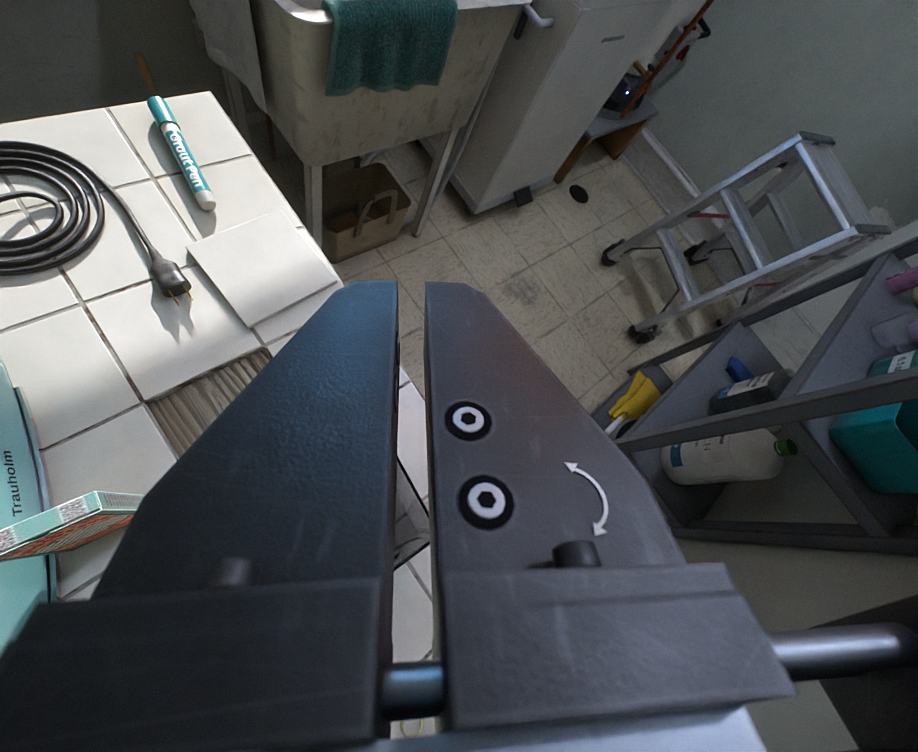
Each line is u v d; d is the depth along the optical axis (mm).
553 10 1024
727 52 1727
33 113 973
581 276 1844
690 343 1440
